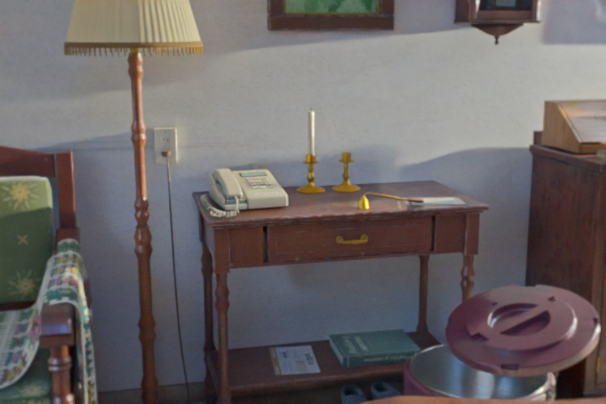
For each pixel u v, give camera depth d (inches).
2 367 75.80
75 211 94.75
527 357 78.09
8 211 90.43
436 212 91.67
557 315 82.70
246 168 102.74
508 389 91.07
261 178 95.30
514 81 109.30
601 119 104.51
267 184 93.69
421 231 92.75
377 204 93.63
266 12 99.35
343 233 90.47
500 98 109.31
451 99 107.61
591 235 98.47
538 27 108.54
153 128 98.55
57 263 84.02
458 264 112.90
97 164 98.14
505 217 113.19
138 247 89.98
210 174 96.07
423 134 107.66
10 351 79.60
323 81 102.87
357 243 89.48
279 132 102.83
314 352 103.02
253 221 86.61
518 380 89.85
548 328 80.95
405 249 92.85
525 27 108.09
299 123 103.23
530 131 111.41
